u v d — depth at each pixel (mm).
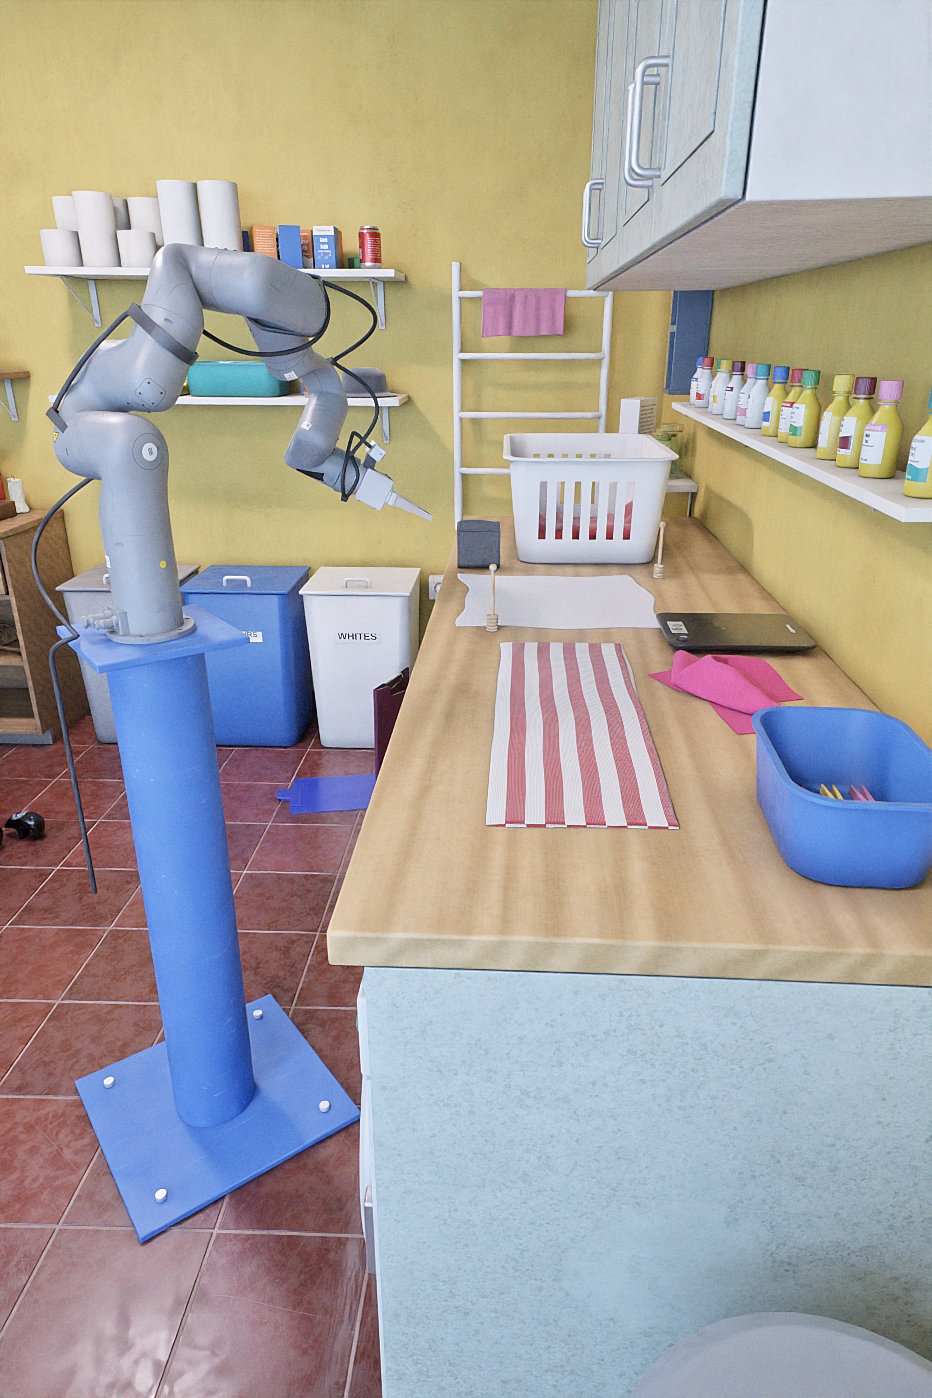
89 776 2948
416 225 2838
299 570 3168
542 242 2839
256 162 2798
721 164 693
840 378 1171
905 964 710
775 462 1656
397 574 3116
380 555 3237
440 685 1235
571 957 723
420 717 1132
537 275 2874
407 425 3064
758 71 667
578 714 1134
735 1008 734
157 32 2690
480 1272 862
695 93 809
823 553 1386
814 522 1431
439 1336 898
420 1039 762
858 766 932
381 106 2727
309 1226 1471
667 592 1679
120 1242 1451
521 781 964
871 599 1196
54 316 2992
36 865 2458
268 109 2745
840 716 924
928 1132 771
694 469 2418
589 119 2713
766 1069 756
